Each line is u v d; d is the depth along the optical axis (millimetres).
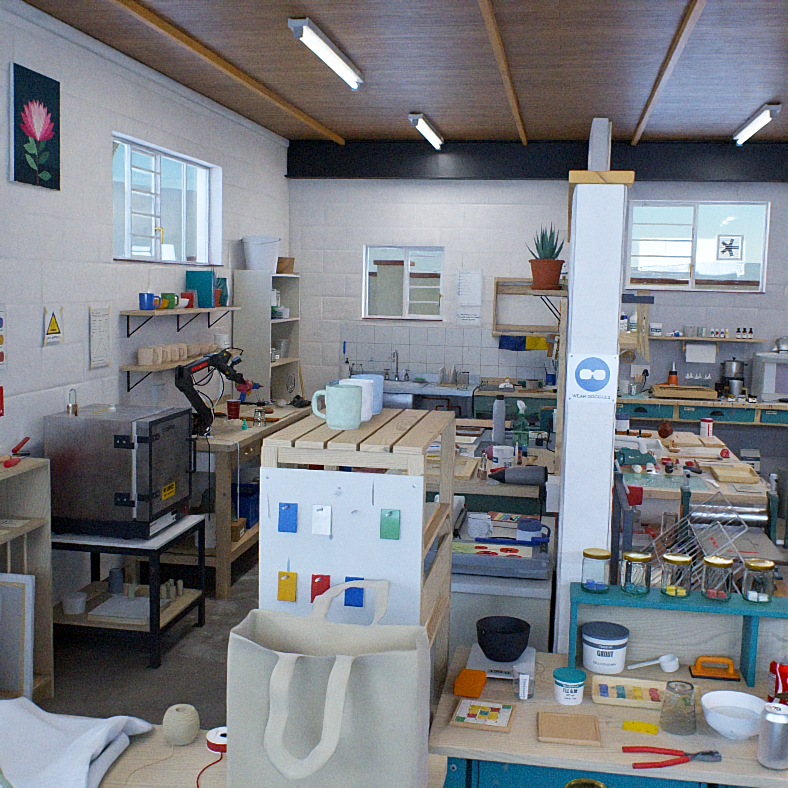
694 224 8075
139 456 4374
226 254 7014
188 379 5307
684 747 2119
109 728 1869
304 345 8653
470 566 3186
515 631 2614
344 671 1654
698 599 2496
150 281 5746
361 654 1815
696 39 4610
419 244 8391
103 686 4206
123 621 4466
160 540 4452
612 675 2508
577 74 5448
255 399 7207
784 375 7657
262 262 7178
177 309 5794
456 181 8280
